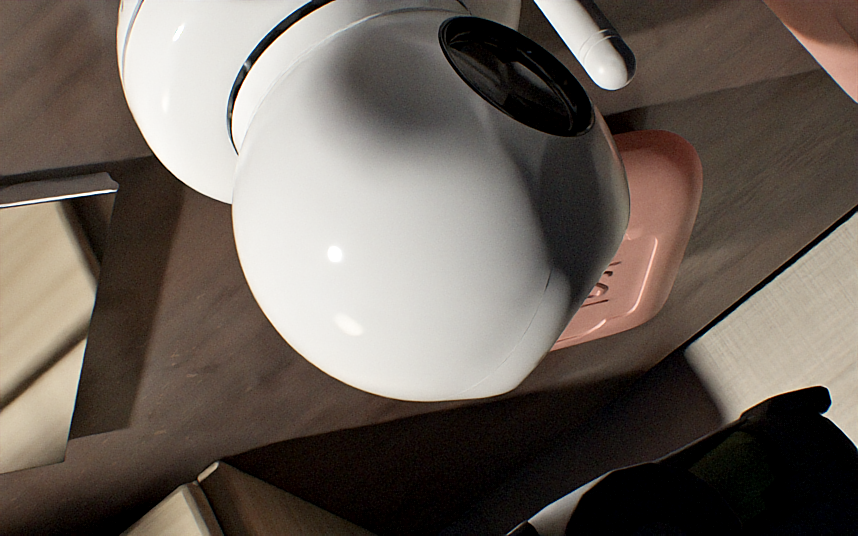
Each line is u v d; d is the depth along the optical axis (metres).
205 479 0.554
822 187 0.588
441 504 0.624
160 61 0.394
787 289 0.620
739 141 0.554
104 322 0.493
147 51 0.396
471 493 0.627
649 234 0.515
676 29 0.507
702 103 0.534
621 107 0.520
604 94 0.513
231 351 0.523
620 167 0.384
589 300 0.524
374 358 0.370
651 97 0.522
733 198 0.572
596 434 0.635
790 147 0.566
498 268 0.360
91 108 0.439
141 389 0.518
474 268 0.359
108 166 0.455
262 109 0.381
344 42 0.376
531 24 0.482
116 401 0.518
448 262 0.357
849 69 0.507
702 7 0.505
